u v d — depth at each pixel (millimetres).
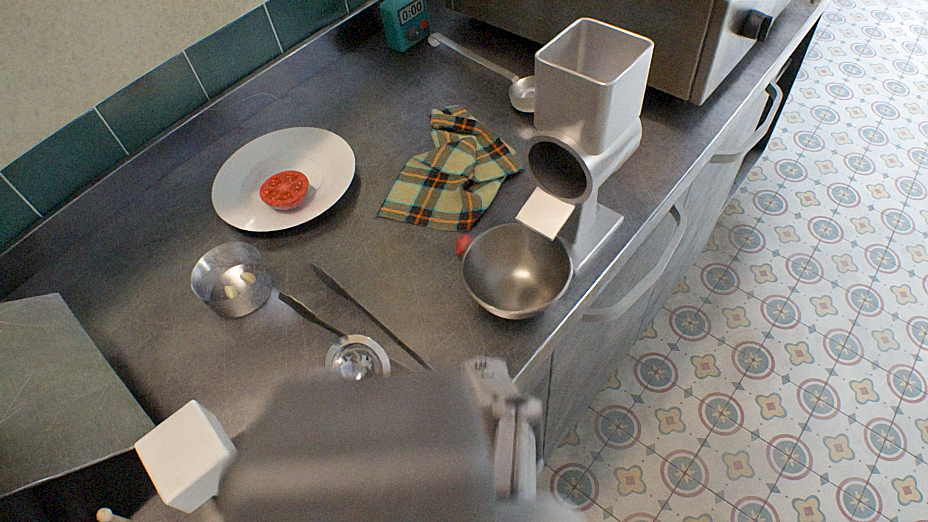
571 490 1346
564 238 677
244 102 871
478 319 633
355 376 63
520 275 663
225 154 844
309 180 785
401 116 864
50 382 506
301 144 825
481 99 873
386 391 57
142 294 693
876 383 1431
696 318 1603
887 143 1972
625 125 523
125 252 739
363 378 62
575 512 72
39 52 617
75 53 653
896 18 2483
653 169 753
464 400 55
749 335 1556
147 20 705
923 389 1404
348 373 64
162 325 662
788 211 1813
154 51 735
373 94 904
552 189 584
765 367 1493
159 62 749
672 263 1200
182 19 743
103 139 737
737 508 1283
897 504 1238
